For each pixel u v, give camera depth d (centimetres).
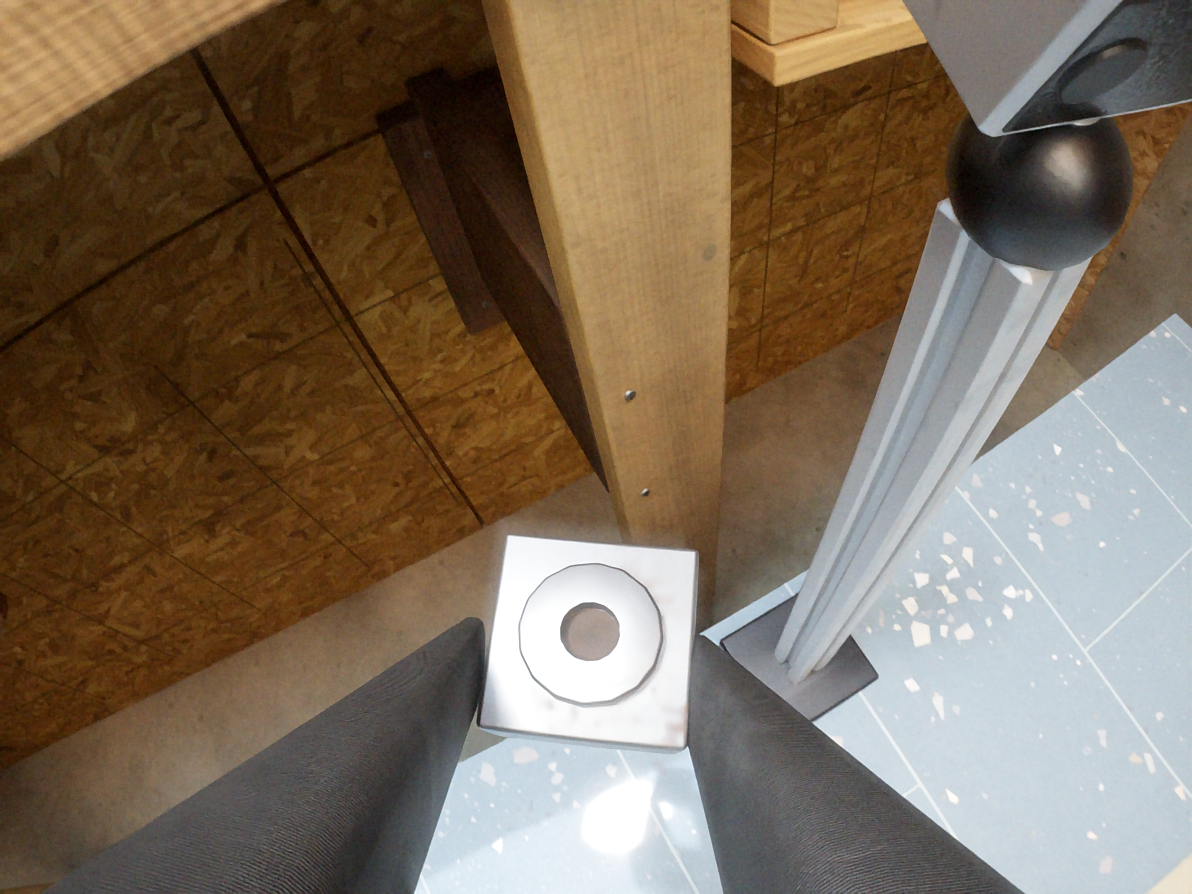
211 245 58.9
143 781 105.7
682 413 45.6
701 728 8.9
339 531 103.5
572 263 30.8
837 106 81.9
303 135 55.5
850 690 31.8
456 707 8.4
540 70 22.5
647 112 26.0
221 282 62.5
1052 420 38.7
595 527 120.7
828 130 84.7
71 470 68.7
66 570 79.6
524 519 123.4
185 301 61.8
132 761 107.8
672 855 30.1
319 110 54.4
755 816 6.0
